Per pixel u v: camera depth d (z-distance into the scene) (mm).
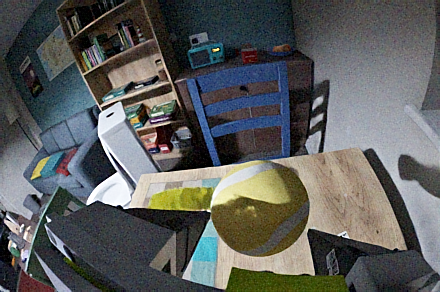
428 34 138
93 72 1259
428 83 205
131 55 1303
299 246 319
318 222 345
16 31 710
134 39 1052
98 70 1323
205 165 1639
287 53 1029
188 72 1210
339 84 741
